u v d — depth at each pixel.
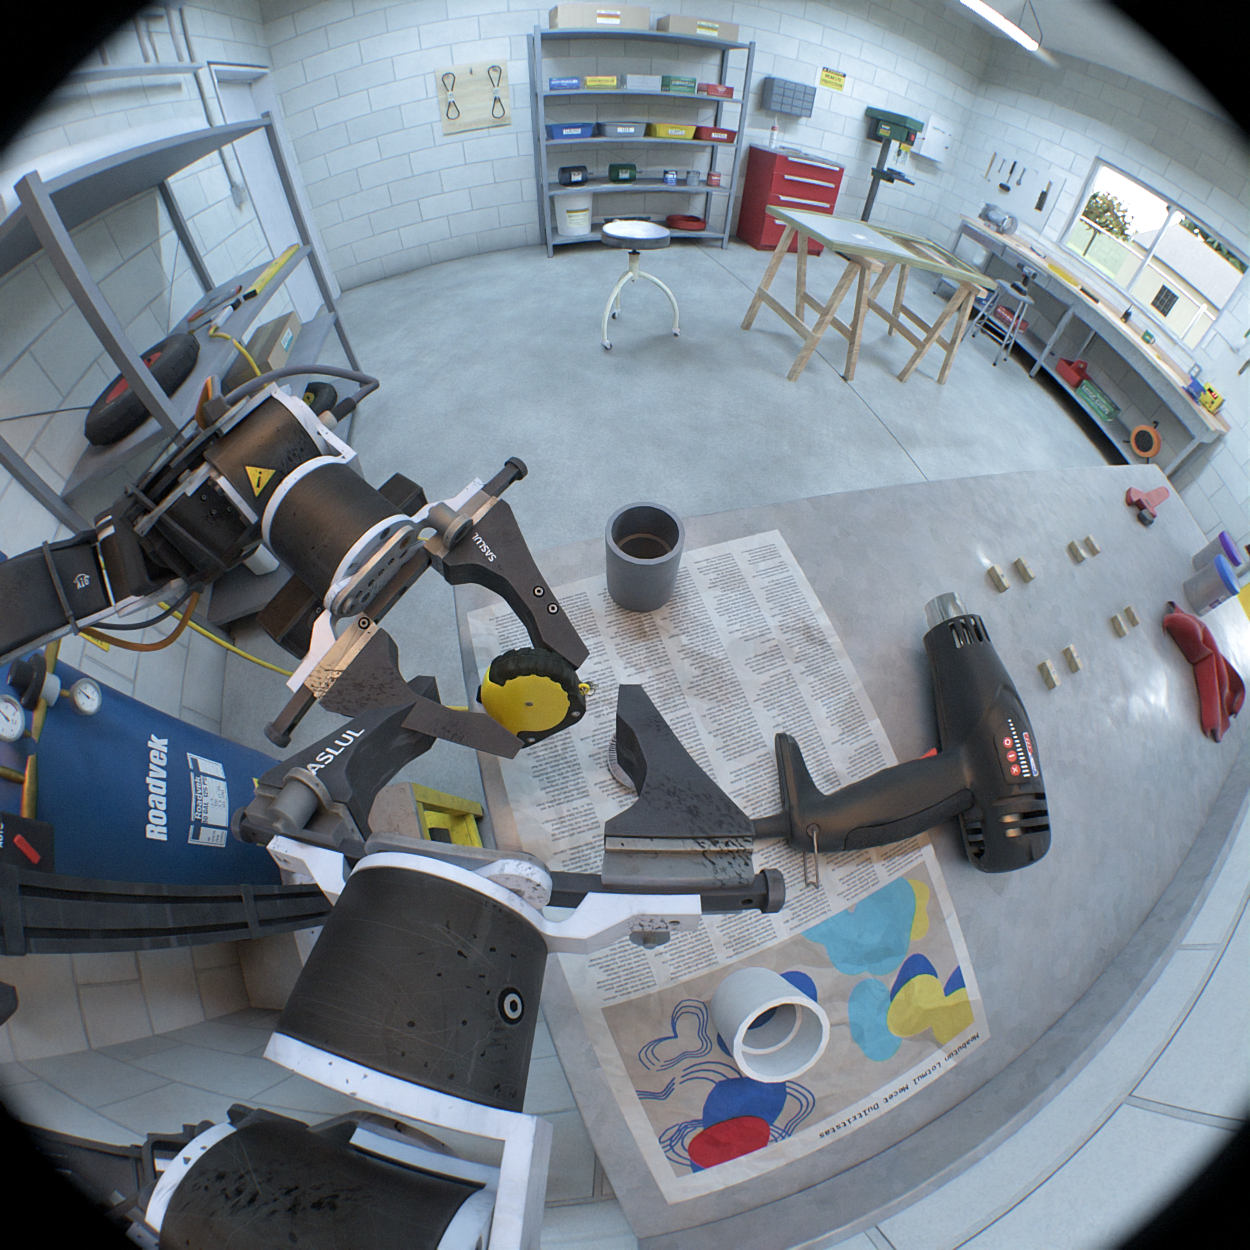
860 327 1.740
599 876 0.112
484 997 0.068
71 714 0.326
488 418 1.796
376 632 0.173
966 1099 0.179
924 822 0.261
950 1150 0.134
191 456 0.160
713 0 1.140
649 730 0.159
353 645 0.170
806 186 2.438
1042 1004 0.211
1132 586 0.422
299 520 0.159
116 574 0.201
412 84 1.405
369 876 0.083
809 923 0.268
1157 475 0.592
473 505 0.203
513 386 1.905
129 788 0.402
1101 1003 0.176
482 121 1.836
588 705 0.338
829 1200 0.137
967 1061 0.199
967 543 0.426
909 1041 0.217
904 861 0.285
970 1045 0.206
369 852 0.098
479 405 1.840
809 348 1.825
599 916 0.100
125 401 0.547
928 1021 0.223
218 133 0.422
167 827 0.463
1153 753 0.310
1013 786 0.239
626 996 0.245
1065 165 1.340
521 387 1.900
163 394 0.538
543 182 2.176
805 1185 0.160
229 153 0.882
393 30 0.970
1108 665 0.363
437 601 1.392
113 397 0.590
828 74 1.682
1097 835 0.278
